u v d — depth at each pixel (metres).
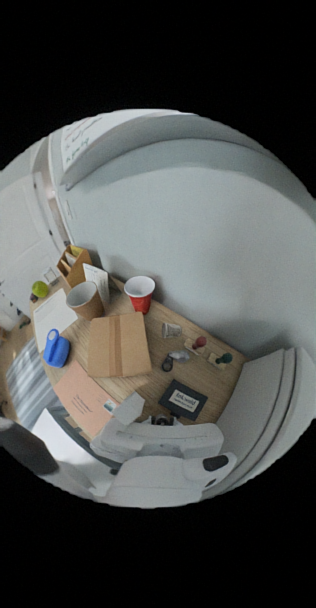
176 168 0.078
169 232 0.190
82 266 0.406
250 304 0.166
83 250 0.368
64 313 0.357
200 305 0.274
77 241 0.505
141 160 0.082
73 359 0.256
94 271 0.330
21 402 0.458
